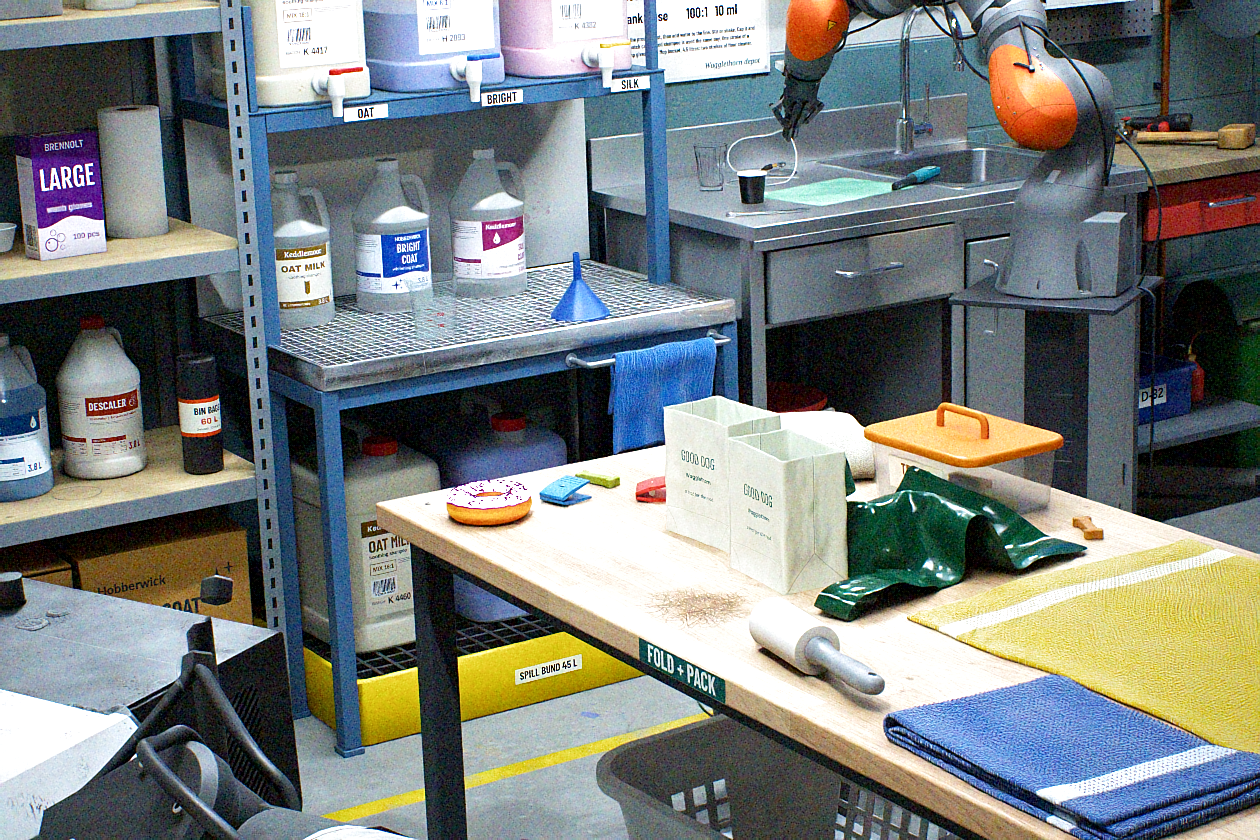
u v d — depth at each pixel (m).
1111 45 6.004
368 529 4.649
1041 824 2.076
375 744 4.591
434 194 5.026
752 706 2.410
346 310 4.842
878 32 5.616
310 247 4.653
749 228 4.784
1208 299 6.112
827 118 5.565
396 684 4.585
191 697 1.238
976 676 2.420
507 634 4.822
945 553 2.718
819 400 5.257
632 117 5.306
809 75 5.182
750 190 5.021
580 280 4.693
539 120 5.125
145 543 4.483
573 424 5.247
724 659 2.491
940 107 5.735
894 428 3.000
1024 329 5.213
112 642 1.290
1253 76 6.284
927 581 2.668
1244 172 5.768
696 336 4.777
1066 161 4.717
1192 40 6.146
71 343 4.724
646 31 4.877
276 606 4.548
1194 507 5.872
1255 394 6.138
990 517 2.861
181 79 4.689
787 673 2.446
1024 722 2.247
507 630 4.820
